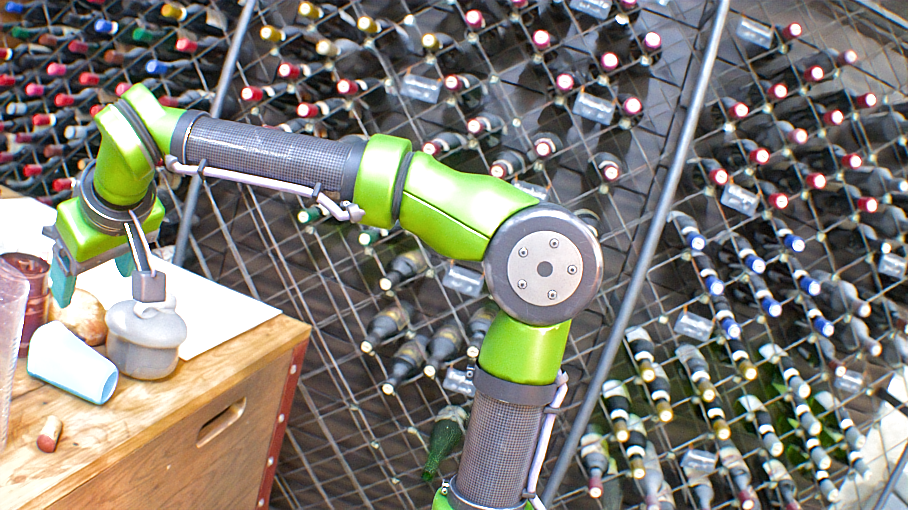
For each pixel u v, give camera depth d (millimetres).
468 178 404
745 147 1236
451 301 1589
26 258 660
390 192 391
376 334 1364
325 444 1688
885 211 1222
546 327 399
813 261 1435
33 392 573
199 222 1642
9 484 423
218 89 1349
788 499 1269
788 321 1356
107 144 414
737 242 1313
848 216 1197
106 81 1434
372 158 392
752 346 1482
